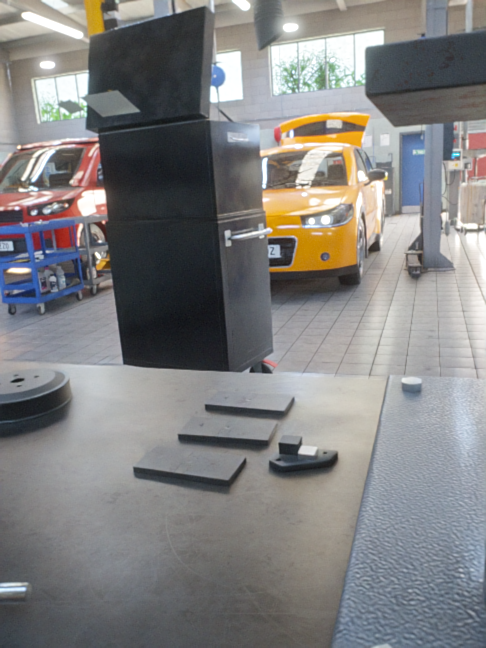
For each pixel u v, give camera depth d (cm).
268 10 378.2
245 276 277.0
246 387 65.6
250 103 1522.4
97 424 58.0
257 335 292.2
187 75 238.9
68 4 1425.3
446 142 605.5
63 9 1433.9
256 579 34.0
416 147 1436.0
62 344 429.9
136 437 54.4
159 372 73.0
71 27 1192.5
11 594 31.9
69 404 64.0
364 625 24.9
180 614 31.6
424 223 631.9
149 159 264.4
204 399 62.8
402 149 1447.6
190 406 61.1
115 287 294.5
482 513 32.4
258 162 282.4
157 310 283.7
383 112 36.8
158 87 246.8
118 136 270.3
